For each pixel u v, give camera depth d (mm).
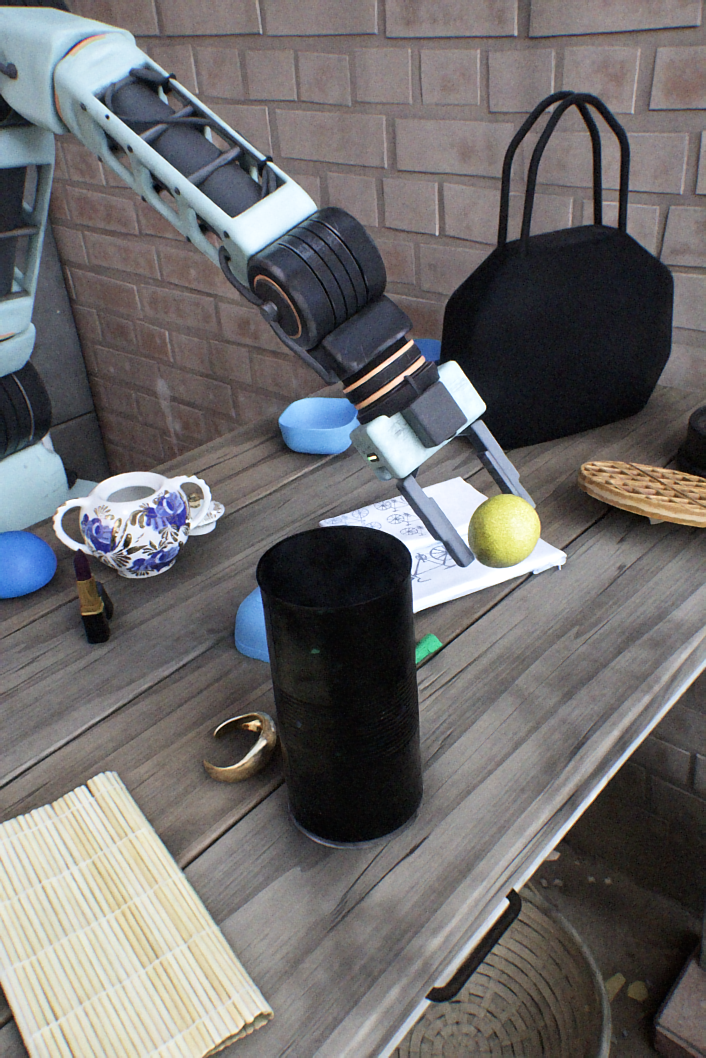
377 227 1634
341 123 1595
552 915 1651
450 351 1180
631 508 953
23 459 1155
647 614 897
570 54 1310
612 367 1206
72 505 975
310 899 650
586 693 807
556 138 1365
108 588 997
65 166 2126
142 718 818
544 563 968
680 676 847
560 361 1169
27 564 983
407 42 1461
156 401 2275
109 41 754
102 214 2107
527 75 1357
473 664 849
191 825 713
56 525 978
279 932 631
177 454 2313
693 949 1749
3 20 776
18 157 891
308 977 603
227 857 685
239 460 1243
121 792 733
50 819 720
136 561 977
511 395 1162
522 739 765
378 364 687
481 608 922
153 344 2185
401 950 614
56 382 2355
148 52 1822
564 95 1107
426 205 1548
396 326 692
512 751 754
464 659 856
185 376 2157
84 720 821
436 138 1490
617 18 1254
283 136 1687
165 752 780
